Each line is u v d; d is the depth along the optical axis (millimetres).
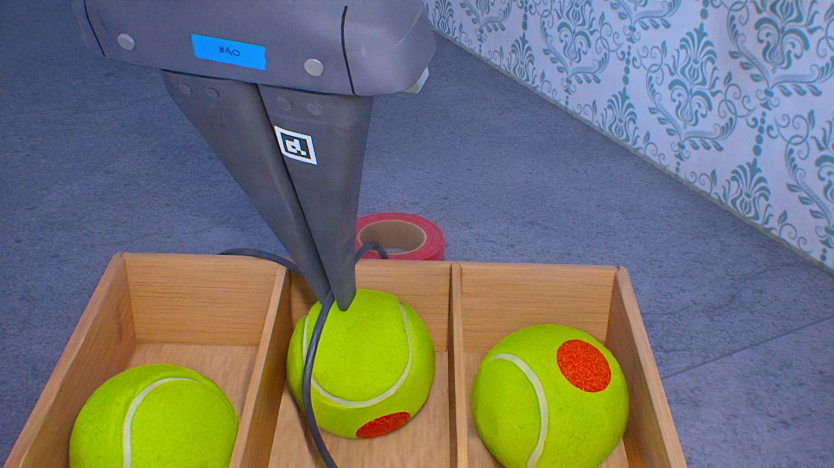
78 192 680
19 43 920
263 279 503
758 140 641
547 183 708
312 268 406
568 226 656
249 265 499
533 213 670
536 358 418
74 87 835
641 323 460
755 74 631
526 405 411
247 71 315
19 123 772
